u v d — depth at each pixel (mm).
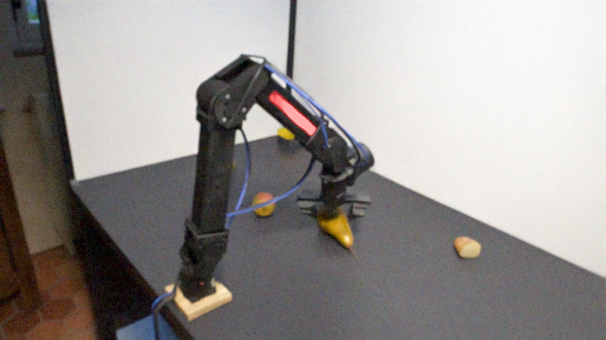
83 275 2085
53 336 1731
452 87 1139
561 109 954
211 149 688
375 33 1283
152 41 1225
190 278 768
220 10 1333
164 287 844
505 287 914
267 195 1096
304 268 930
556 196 1006
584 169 947
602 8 851
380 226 1109
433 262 980
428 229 1111
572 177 970
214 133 679
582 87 912
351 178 884
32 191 2100
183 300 791
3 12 1767
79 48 1103
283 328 768
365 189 1298
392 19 1227
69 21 1065
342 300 845
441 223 1143
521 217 1082
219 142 691
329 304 832
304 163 1445
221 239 764
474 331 790
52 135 1942
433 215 1180
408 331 780
